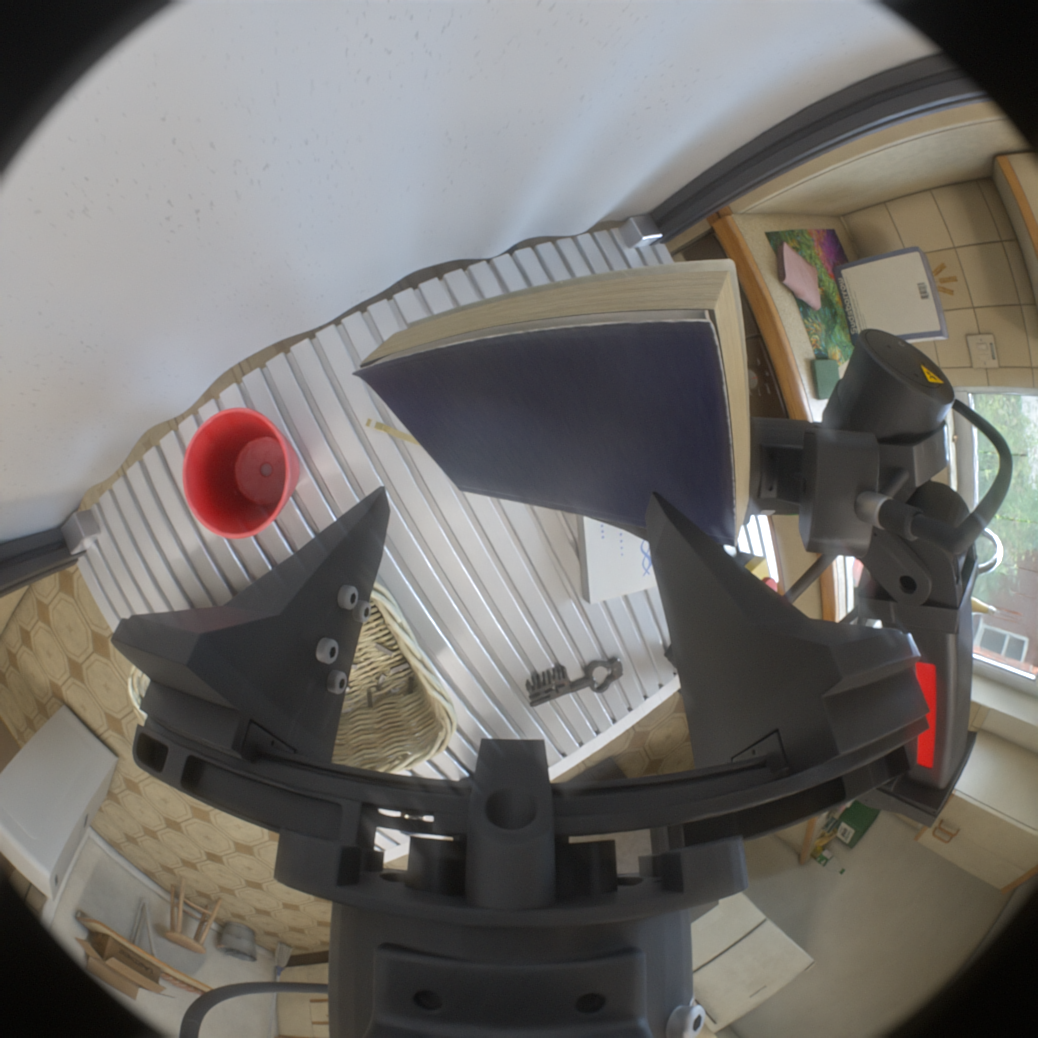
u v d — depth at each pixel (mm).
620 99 160
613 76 126
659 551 109
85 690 818
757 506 185
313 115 94
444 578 441
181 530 321
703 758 82
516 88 131
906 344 125
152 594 312
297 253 201
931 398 102
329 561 84
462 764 484
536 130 178
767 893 1277
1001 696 560
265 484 344
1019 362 310
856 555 109
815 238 534
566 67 115
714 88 139
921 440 114
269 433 327
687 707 93
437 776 461
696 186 322
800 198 406
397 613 302
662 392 109
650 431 127
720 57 100
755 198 407
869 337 129
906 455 120
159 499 315
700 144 245
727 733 74
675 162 284
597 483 172
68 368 112
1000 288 270
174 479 320
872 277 474
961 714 127
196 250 133
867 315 528
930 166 180
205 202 103
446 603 434
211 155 77
